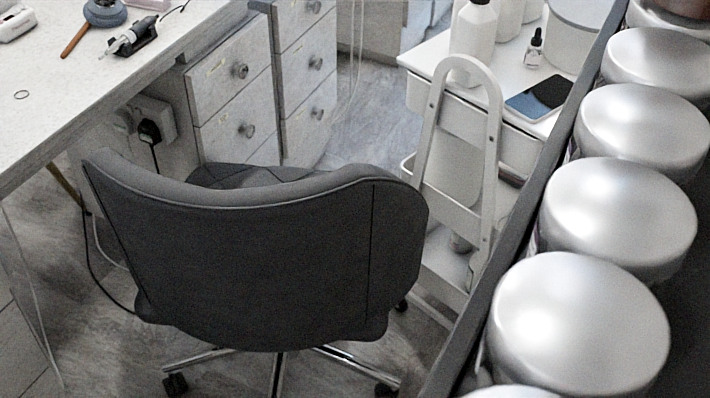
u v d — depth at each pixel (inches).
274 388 58.26
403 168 57.60
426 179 58.40
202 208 34.33
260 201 34.50
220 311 42.94
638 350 7.89
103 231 77.84
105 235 77.40
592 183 9.96
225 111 61.01
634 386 7.58
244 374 64.60
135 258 42.83
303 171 59.33
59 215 79.65
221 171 58.98
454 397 9.23
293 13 66.19
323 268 40.05
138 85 49.85
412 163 59.47
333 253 39.28
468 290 62.91
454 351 9.39
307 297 41.99
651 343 7.96
